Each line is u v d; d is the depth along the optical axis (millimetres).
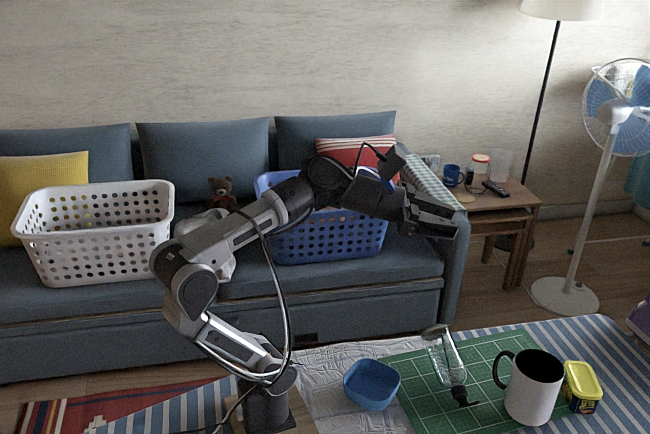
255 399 975
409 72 2913
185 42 2611
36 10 2419
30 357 2171
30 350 2156
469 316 2730
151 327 2222
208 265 775
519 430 1049
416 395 1110
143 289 2158
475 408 1086
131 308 2157
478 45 2920
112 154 2527
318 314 2368
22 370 2193
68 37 2497
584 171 3470
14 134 2447
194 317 775
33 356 2172
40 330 2122
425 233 859
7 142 2432
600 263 3160
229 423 1045
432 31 2831
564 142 3332
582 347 1248
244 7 2589
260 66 2738
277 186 837
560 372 1026
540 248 3279
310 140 2683
